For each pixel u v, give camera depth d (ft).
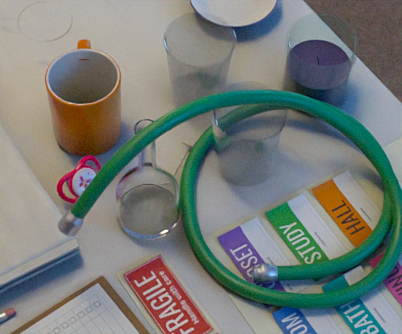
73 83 3.952
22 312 3.584
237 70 4.204
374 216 3.829
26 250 3.610
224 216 3.820
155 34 4.298
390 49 7.518
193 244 3.700
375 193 3.890
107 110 3.759
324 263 3.655
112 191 3.867
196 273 3.686
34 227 3.662
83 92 4.009
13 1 4.377
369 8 7.733
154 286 3.645
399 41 7.562
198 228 3.735
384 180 3.791
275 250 3.738
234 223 3.801
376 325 3.585
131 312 3.581
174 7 4.383
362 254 3.686
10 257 3.594
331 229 3.798
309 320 3.589
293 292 3.647
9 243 3.623
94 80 3.953
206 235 3.773
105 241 3.748
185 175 3.856
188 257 3.721
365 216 3.828
